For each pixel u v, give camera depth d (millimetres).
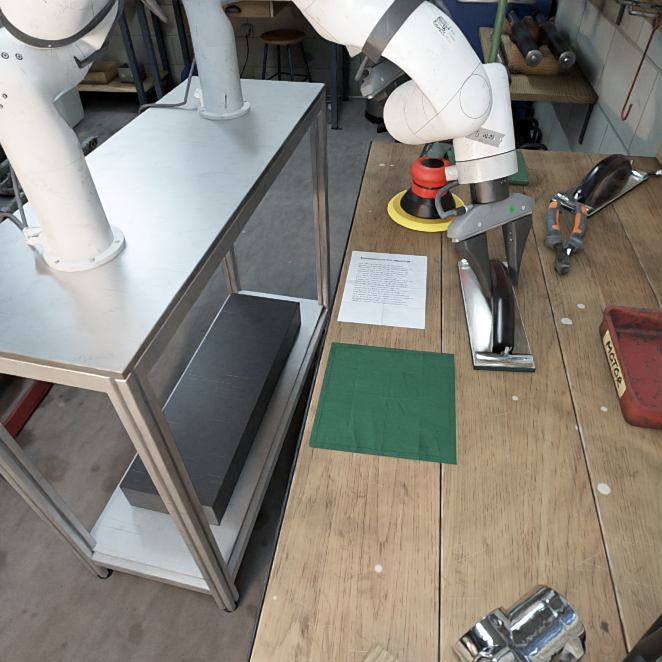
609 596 465
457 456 576
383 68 827
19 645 1219
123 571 1238
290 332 1682
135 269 778
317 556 497
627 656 414
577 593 468
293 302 1741
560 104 1956
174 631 1239
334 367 675
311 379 1820
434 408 624
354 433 599
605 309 690
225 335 1630
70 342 665
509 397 635
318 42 3596
